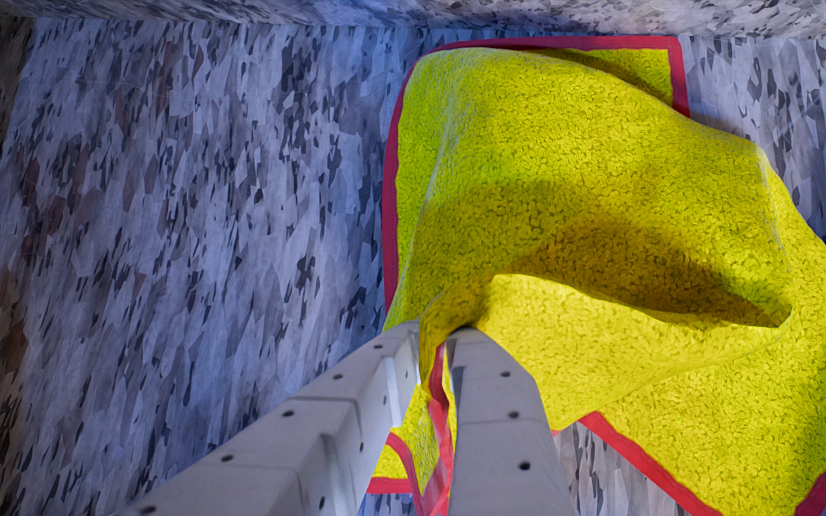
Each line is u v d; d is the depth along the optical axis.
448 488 0.118
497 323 0.115
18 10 0.255
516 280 0.110
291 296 0.204
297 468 0.071
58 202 0.231
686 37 0.208
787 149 0.191
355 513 0.083
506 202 0.149
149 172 0.229
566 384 0.133
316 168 0.217
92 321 0.213
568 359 0.126
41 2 0.244
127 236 0.222
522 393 0.084
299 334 0.199
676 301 0.141
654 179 0.152
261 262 0.209
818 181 0.186
